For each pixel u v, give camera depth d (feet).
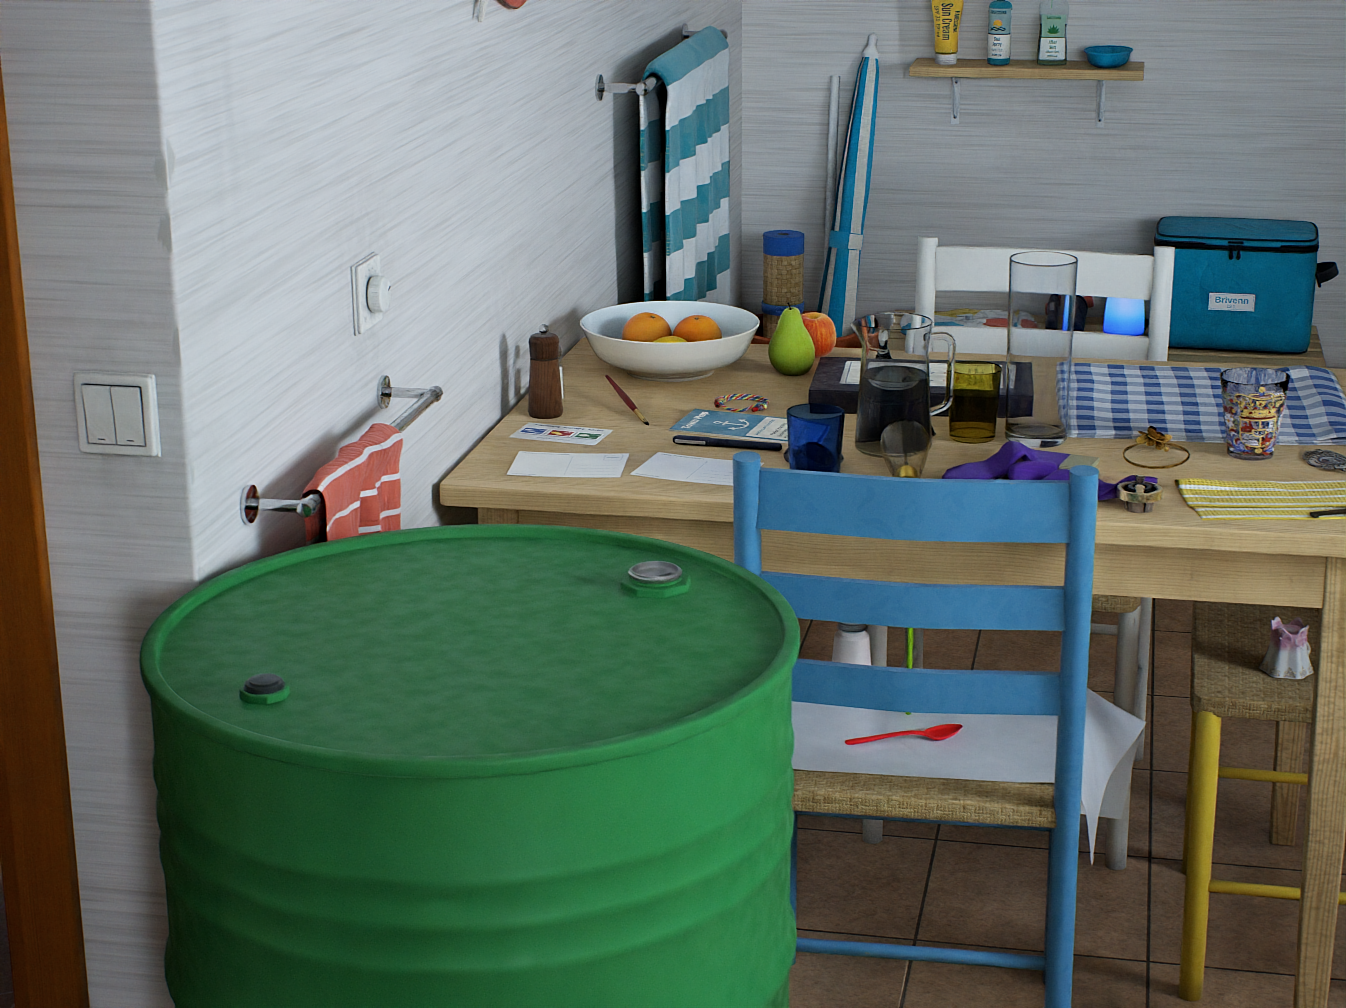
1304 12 15.926
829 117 16.695
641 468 10.022
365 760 6.090
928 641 14.804
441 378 9.923
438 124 9.684
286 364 8.101
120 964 7.937
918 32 16.475
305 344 8.276
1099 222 16.628
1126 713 10.328
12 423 7.331
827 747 9.649
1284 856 11.945
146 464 7.341
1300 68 16.041
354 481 8.075
